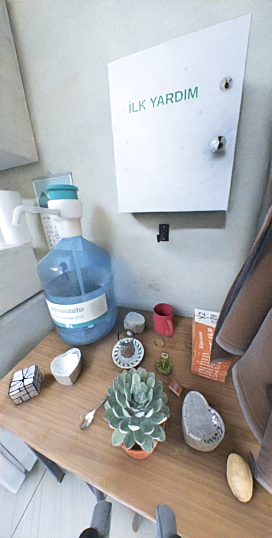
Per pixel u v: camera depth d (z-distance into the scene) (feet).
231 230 1.580
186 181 1.184
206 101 0.967
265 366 0.404
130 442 0.701
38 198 2.182
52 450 0.902
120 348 1.612
